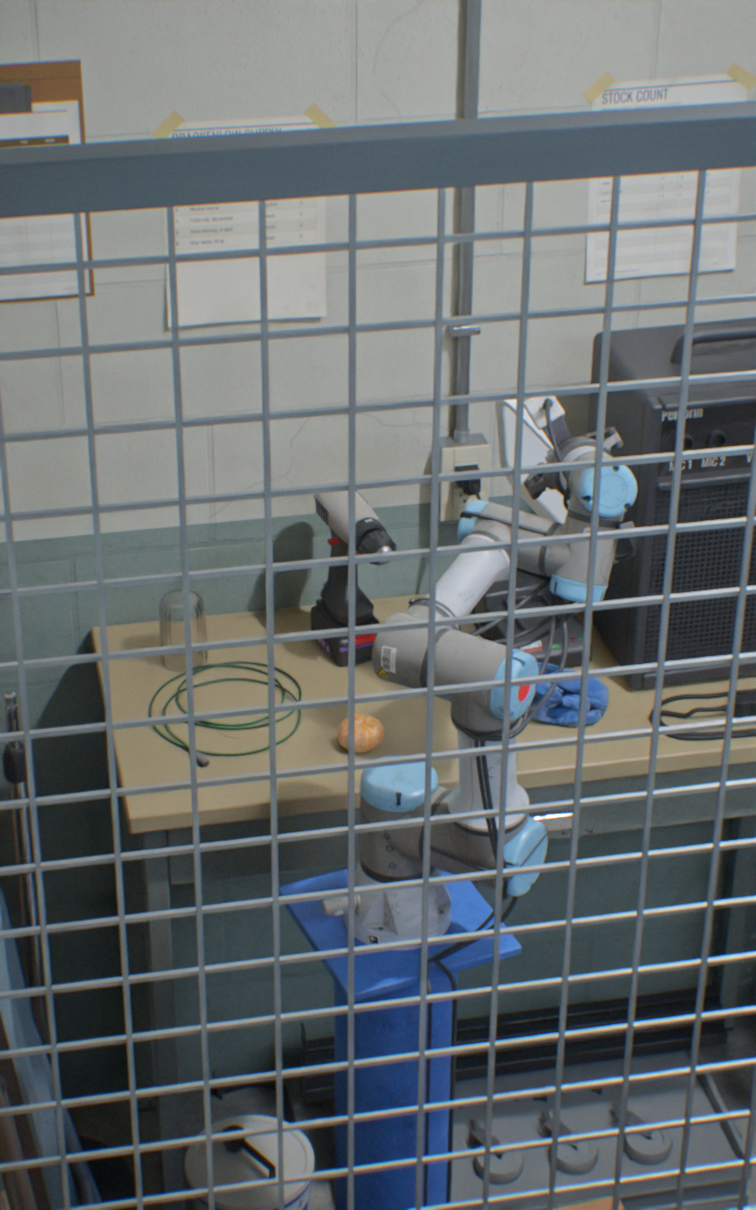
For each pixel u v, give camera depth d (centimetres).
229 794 294.6
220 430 318.7
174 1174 327.1
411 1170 284.7
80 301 124.7
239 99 295.1
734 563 308.6
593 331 322.6
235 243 304.9
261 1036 376.7
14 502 317.9
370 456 325.6
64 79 288.8
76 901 355.1
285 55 293.3
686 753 303.3
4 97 286.8
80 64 288.2
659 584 307.2
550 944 379.2
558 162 125.0
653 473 297.6
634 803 309.5
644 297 321.5
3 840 346.5
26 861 321.7
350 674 140.6
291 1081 379.4
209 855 299.6
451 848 257.3
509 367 322.8
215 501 133.0
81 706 337.1
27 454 314.6
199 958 149.6
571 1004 387.0
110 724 139.0
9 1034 269.6
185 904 359.7
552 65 301.3
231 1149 338.2
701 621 313.8
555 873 371.7
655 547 304.1
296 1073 156.9
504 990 156.9
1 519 130.8
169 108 293.8
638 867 374.6
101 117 292.6
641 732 148.0
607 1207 219.2
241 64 292.8
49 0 283.7
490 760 248.4
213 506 324.6
